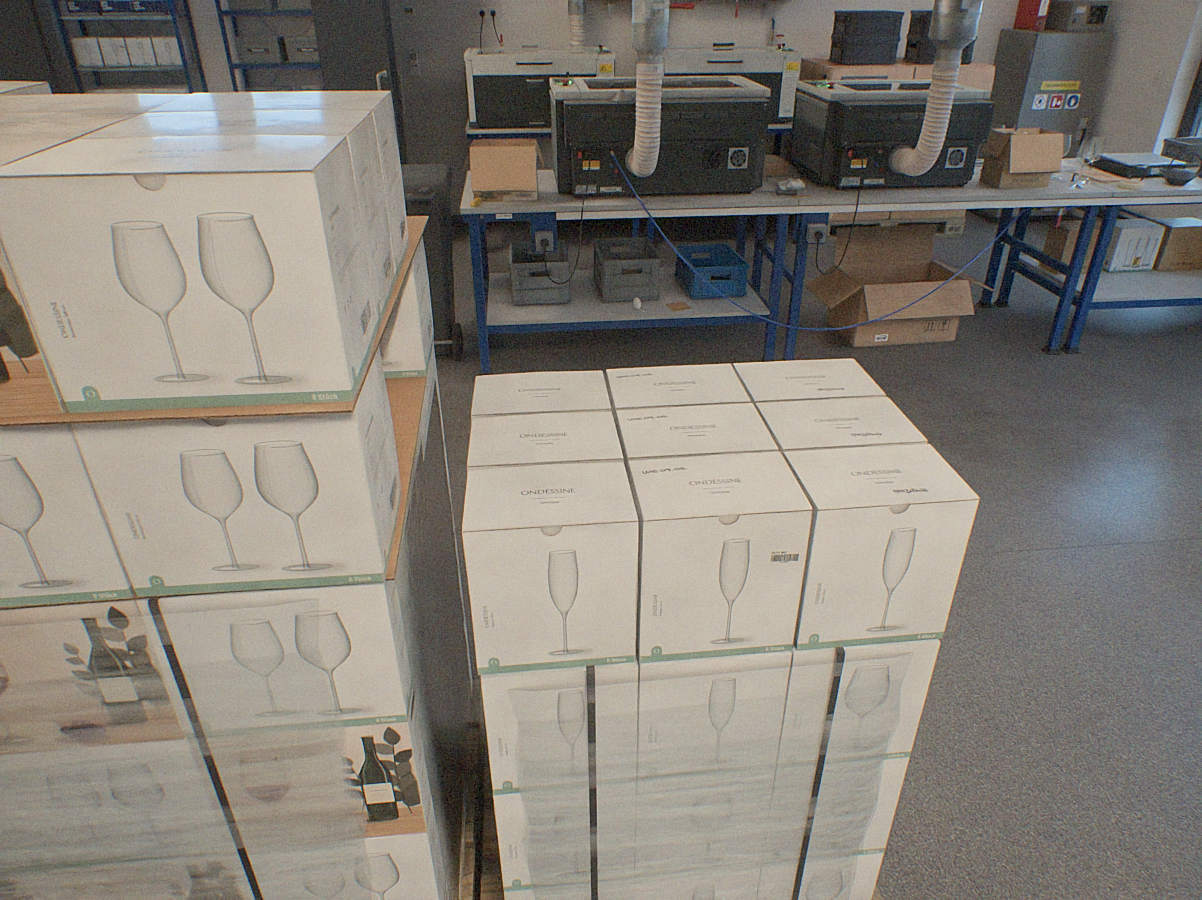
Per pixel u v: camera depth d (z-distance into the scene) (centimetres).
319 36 583.8
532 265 404.0
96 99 116.7
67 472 88.1
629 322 404.0
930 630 120.8
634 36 325.1
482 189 367.6
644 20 319.4
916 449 120.7
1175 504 313.5
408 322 145.1
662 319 405.1
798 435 124.3
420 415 137.8
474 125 550.1
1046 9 607.1
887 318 425.7
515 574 107.3
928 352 439.4
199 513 92.3
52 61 586.8
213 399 85.8
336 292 82.2
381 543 98.6
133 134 91.4
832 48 588.3
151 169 74.9
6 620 96.9
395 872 128.1
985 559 283.9
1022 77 614.9
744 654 119.0
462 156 643.7
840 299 432.0
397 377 150.1
